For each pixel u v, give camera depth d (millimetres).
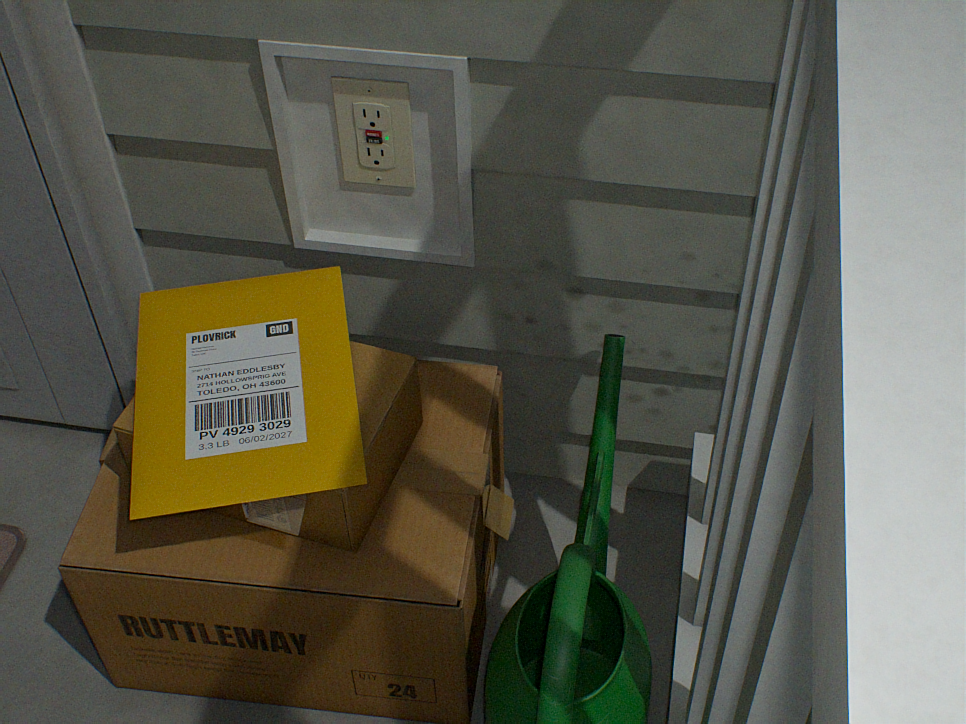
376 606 1051
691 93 1011
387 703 1175
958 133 340
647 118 1033
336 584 1049
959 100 351
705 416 1283
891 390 275
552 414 1322
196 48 1070
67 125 1147
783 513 611
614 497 1379
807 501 423
